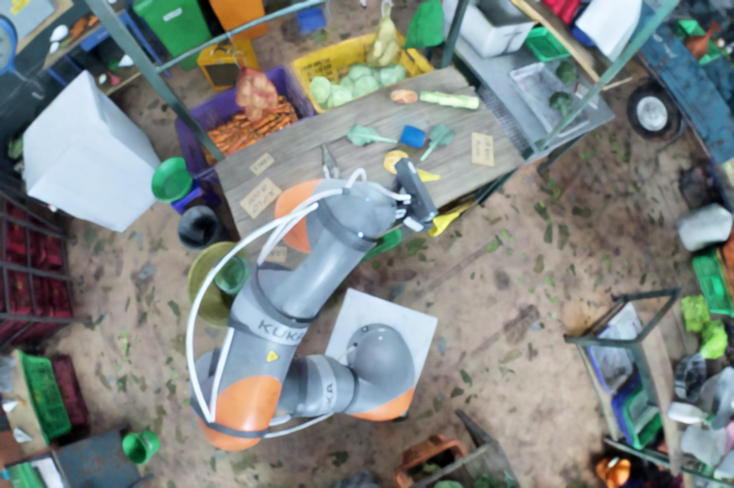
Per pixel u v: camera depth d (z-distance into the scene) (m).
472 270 1.877
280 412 1.676
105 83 2.058
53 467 0.875
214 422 0.396
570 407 1.646
